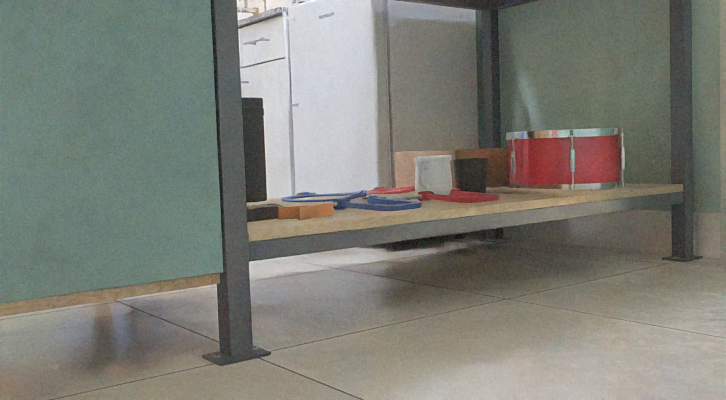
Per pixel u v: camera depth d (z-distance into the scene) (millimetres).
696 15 1944
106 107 1016
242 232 1147
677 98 1915
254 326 1371
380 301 1554
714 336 1186
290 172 2693
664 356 1087
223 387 1018
